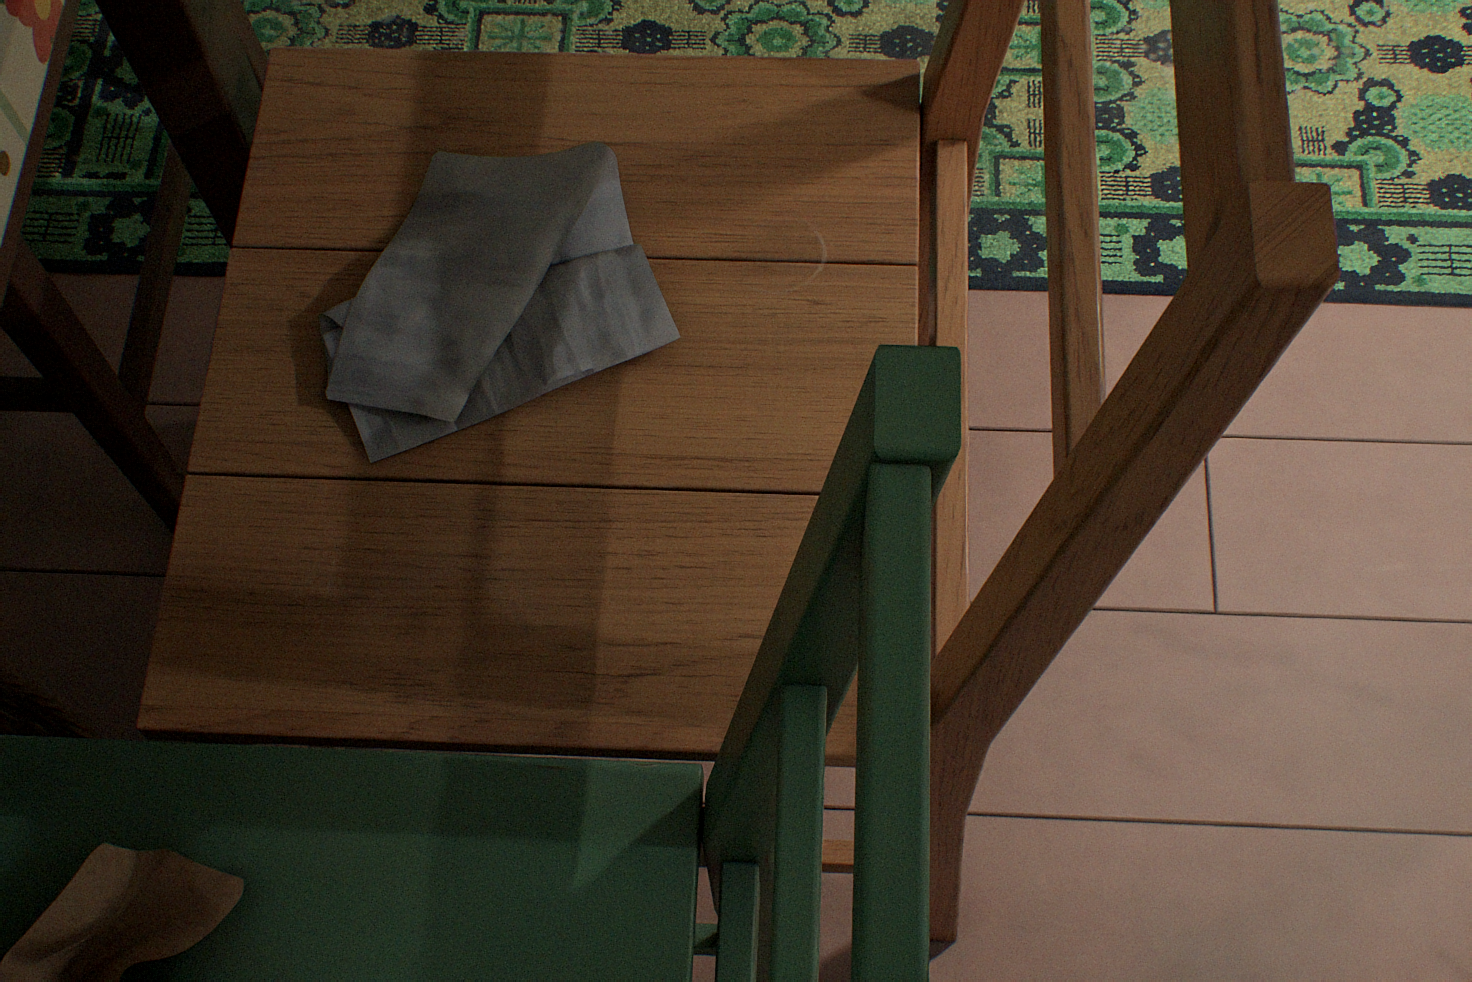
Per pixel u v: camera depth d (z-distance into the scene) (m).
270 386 0.942
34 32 0.680
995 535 1.383
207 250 1.513
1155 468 0.574
